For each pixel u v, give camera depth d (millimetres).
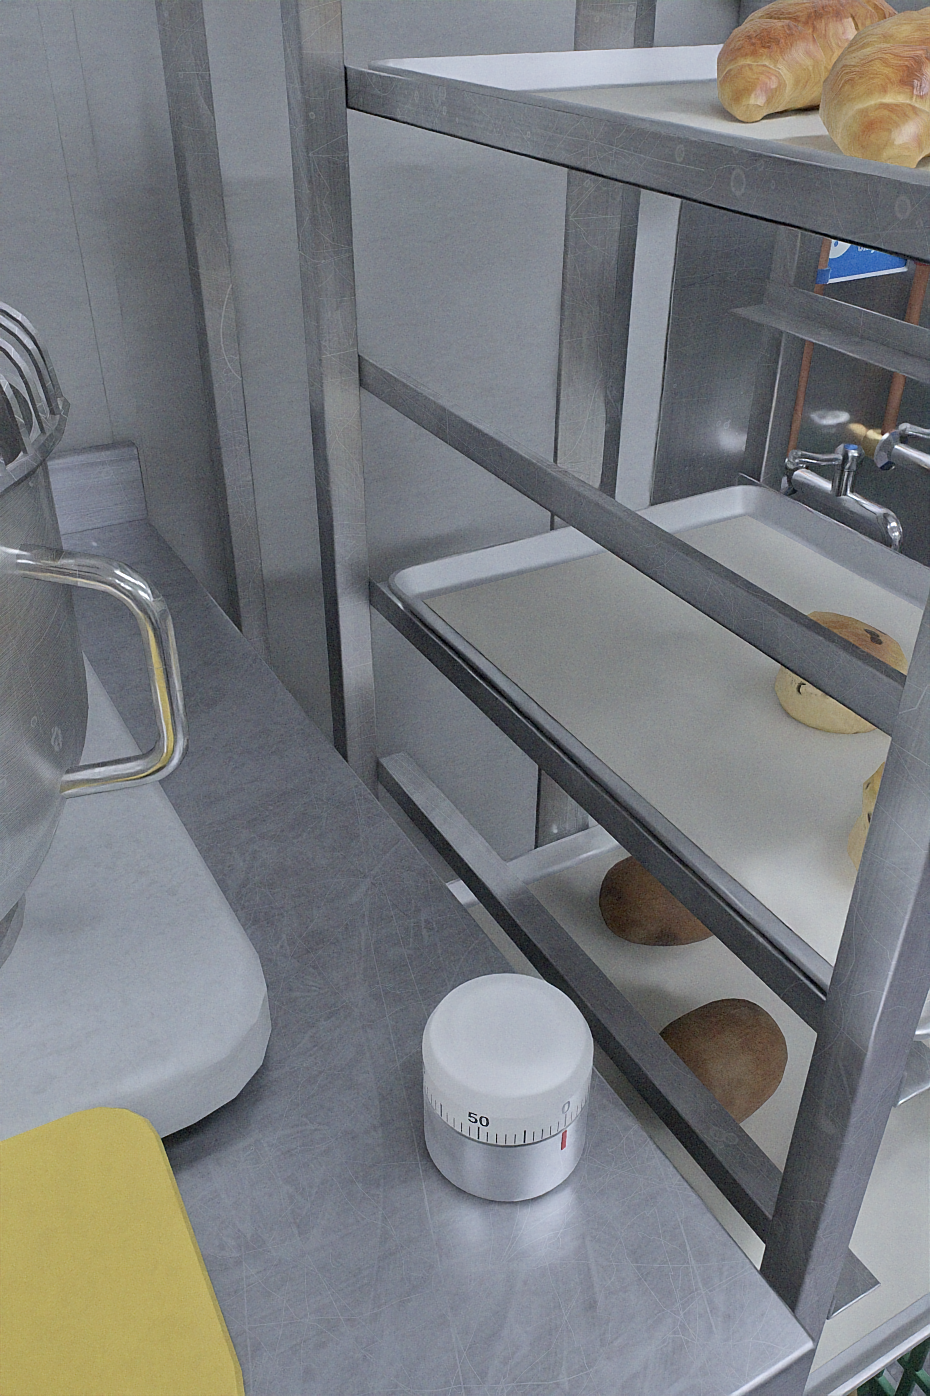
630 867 918
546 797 986
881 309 1257
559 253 1028
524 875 998
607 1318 392
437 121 548
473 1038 411
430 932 541
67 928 473
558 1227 419
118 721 605
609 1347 384
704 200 409
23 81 766
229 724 682
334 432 710
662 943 909
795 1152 476
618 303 1031
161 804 544
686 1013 811
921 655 346
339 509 739
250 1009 445
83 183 811
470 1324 390
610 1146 447
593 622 763
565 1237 416
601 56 678
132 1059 418
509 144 502
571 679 704
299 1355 381
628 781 619
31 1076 412
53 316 844
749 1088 766
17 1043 424
